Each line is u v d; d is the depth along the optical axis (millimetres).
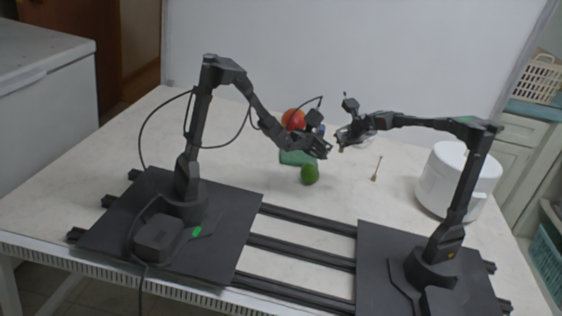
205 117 941
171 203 1003
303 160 1518
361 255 1093
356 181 1487
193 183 988
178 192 1045
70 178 1194
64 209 1081
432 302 924
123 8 3197
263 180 1376
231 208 1159
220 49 1792
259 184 1351
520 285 1169
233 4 1687
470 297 1037
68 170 1224
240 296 950
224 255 998
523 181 2264
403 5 1580
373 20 1625
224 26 1739
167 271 968
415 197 1470
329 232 1207
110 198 1113
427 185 1359
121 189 1195
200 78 917
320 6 1633
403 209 1388
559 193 2244
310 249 1084
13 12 2146
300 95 1835
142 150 1393
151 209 1078
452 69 1667
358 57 1707
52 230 1011
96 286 1724
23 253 974
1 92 1326
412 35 1629
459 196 922
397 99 1768
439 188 1317
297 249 1074
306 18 1665
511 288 1150
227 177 1351
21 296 1622
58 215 1058
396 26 1622
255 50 1767
